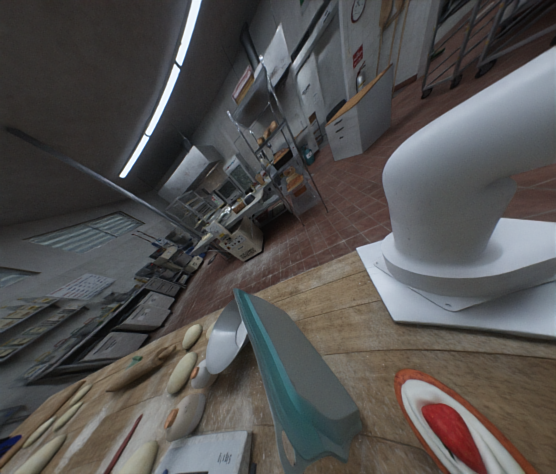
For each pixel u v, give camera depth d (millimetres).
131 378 688
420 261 232
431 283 234
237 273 2671
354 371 264
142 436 498
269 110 4102
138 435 512
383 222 1393
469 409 177
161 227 5068
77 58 1871
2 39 1613
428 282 235
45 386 2759
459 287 222
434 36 2221
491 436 163
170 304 3672
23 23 1609
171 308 3726
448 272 214
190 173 3962
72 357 2945
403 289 282
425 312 250
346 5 3384
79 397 980
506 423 195
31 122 2052
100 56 1956
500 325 217
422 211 166
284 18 3389
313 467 245
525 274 205
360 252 385
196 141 4528
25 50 1692
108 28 1874
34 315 2911
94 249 3665
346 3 3374
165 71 2518
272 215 3012
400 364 242
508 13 2311
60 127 2215
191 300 3239
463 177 135
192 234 3019
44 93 1923
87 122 2326
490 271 199
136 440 505
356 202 1839
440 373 223
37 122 2074
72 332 2955
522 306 220
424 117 2181
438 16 2150
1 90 1791
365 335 282
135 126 2817
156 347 832
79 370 2943
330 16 4581
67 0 1652
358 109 2299
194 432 393
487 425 171
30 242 3234
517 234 211
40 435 966
